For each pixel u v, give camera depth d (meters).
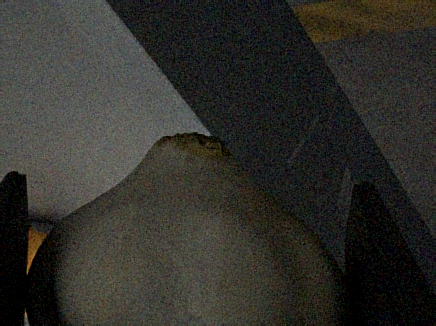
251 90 0.304
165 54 0.269
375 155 0.373
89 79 0.373
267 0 0.317
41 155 0.426
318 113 0.338
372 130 1.637
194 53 0.280
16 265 0.150
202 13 0.285
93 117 0.393
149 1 0.265
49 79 0.380
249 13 0.307
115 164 0.416
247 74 0.303
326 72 0.346
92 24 0.257
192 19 0.281
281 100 0.318
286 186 0.316
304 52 0.334
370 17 1.432
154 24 0.266
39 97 0.392
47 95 0.389
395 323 0.135
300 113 0.328
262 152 0.306
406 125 1.603
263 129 0.308
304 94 0.331
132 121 0.388
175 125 0.283
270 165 0.309
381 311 0.142
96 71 0.368
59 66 0.372
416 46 1.454
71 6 0.254
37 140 0.417
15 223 0.148
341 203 0.346
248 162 0.299
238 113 0.297
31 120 0.406
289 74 0.324
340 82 1.563
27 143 0.421
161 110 0.279
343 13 1.440
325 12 1.449
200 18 0.284
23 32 0.361
